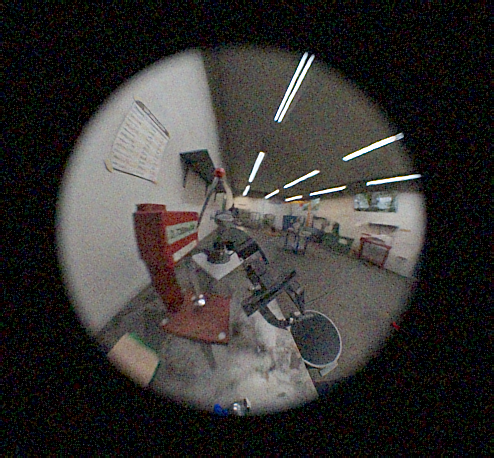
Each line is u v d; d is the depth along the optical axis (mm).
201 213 239
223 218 422
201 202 1111
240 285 444
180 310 196
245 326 209
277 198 8304
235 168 4000
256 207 8366
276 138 1692
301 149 1835
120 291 119
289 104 461
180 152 453
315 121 746
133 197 215
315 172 2159
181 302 219
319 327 291
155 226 94
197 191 936
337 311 545
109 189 99
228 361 87
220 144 1439
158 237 97
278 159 2764
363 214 1782
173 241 124
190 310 210
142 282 247
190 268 175
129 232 212
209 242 1131
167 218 108
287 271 177
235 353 112
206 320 188
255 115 1043
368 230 1556
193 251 807
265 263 183
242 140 1977
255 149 2388
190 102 244
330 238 3283
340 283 1044
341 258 2107
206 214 1374
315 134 1080
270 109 828
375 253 1148
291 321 103
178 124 293
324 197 4226
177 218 135
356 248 2090
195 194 898
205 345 124
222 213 477
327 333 209
